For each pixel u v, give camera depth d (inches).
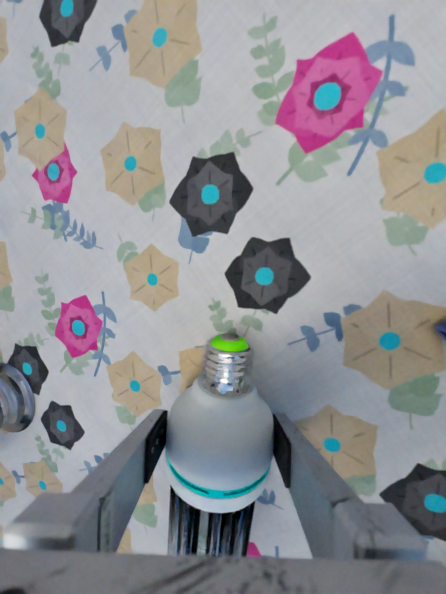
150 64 5.63
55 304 7.53
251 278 5.65
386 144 4.56
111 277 6.78
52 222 7.12
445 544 5.23
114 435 7.58
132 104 5.90
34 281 7.65
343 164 4.80
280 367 5.75
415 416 5.06
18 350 8.32
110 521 2.65
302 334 5.49
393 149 4.53
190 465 4.03
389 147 4.55
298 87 4.84
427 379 4.90
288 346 5.62
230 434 4.06
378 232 4.79
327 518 2.56
